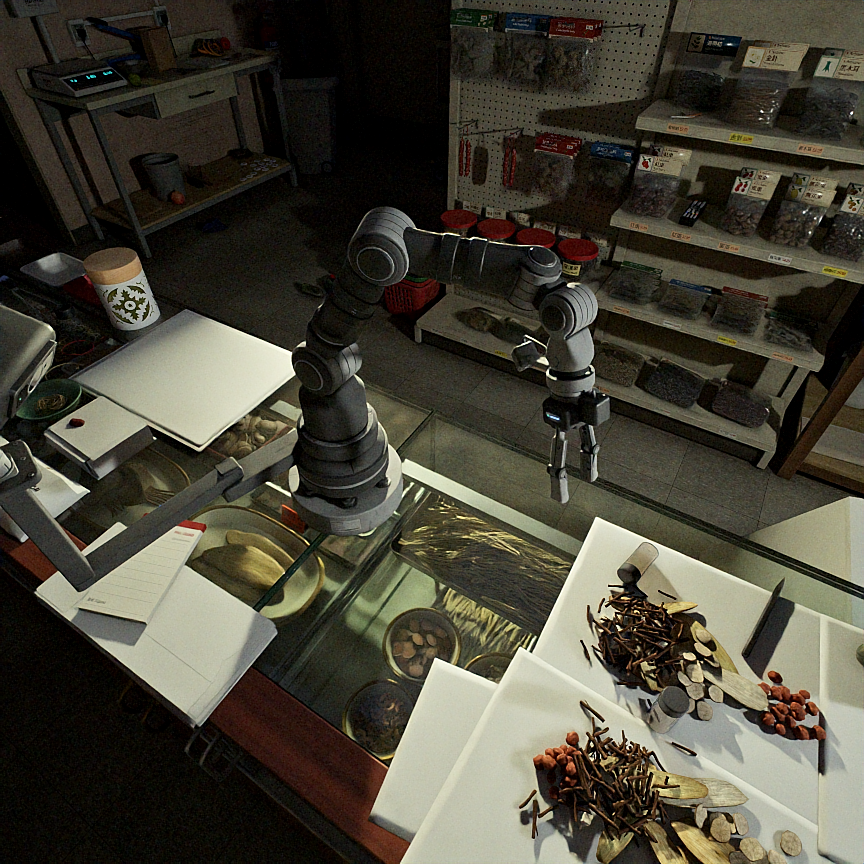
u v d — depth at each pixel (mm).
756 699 619
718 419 2138
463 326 2603
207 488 671
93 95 2880
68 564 563
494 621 1049
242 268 3302
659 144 1933
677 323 1984
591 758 577
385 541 1032
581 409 525
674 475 2117
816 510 1081
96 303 1242
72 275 1334
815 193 1608
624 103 1915
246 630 672
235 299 3050
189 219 3802
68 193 3366
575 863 524
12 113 2982
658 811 547
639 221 1847
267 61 3564
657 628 659
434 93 4353
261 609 921
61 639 1661
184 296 3075
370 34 4344
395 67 4396
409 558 993
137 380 1039
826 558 1019
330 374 641
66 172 3314
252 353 1098
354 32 4369
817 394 2272
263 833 1316
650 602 716
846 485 2001
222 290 3120
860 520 966
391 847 533
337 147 4866
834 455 2011
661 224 1827
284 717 618
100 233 3561
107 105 2856
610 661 657
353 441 715
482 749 594
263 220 3786
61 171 3289
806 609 708
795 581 1112
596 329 2493
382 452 762
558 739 600
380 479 777
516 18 1874
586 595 723
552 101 2035
